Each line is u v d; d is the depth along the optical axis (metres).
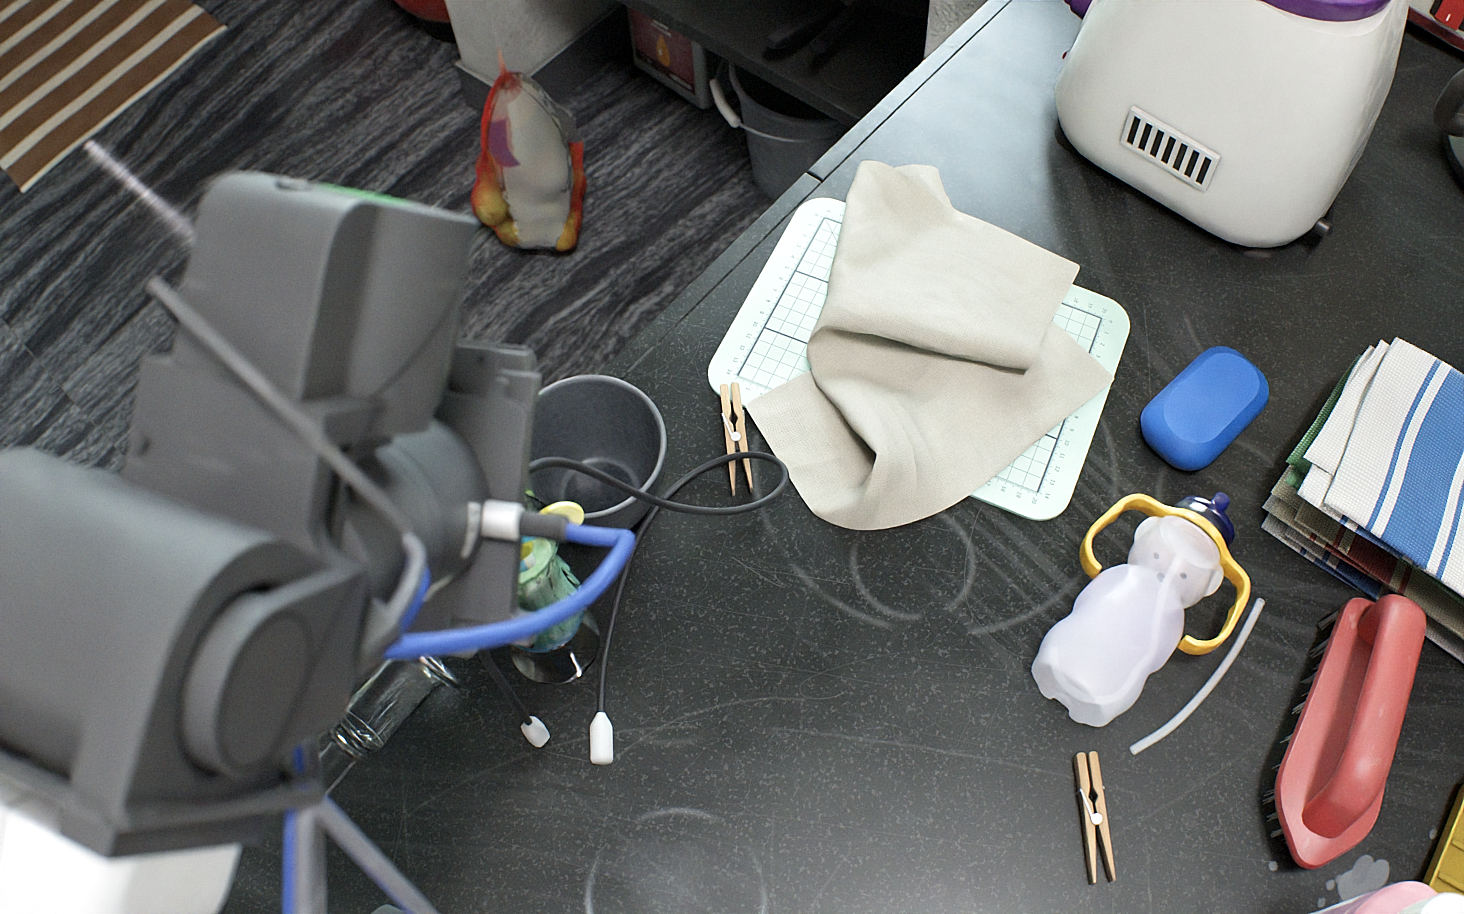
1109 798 0.637
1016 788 0.642
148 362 0.252
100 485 0.221
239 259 0.246
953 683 0.673
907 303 0.763
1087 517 0.720
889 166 0.824
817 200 0.839
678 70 1.959
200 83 2.082
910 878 0.620
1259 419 0.750
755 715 0.667
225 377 0.250
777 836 0.634
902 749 0.655
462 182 1.932
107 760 0.190
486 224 1.781
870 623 0.692
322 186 0.285
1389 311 0.789
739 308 0.799
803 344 0.781
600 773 0.652
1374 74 0.692
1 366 1.788
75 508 0.211
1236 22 0.689
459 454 0.360
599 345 1.770
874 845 0.630
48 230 1.925
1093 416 0.750
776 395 0.761
